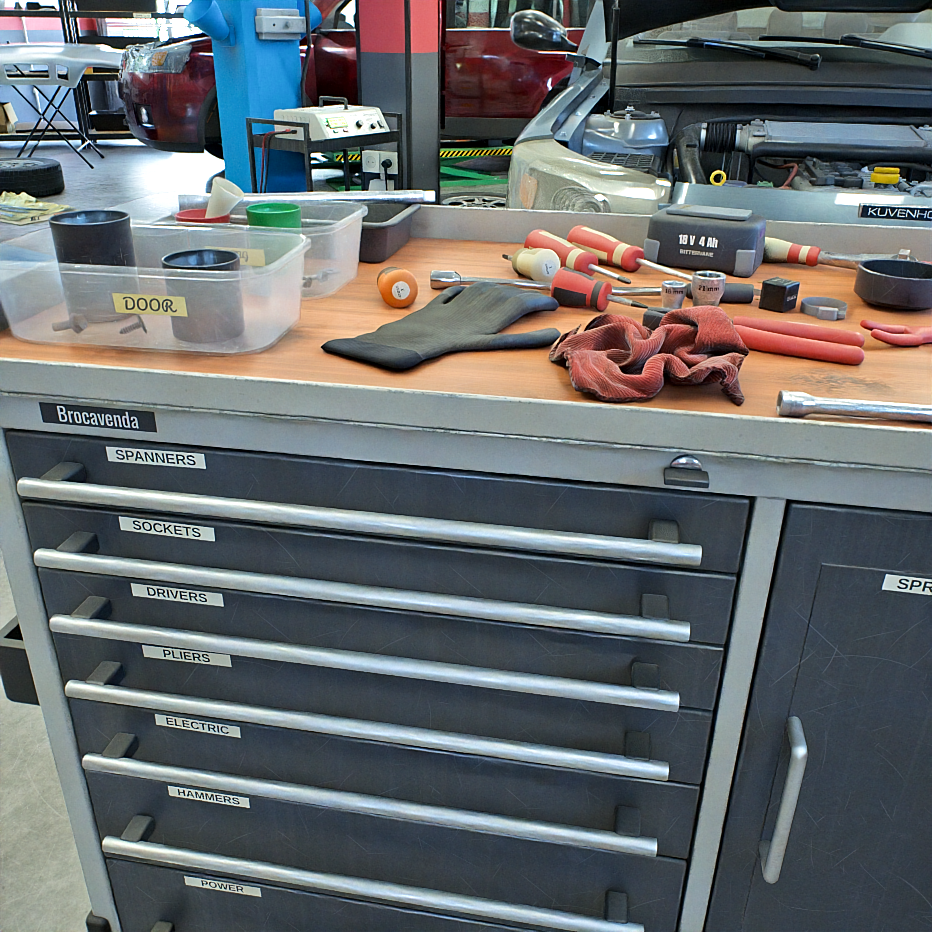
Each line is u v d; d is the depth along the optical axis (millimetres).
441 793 825
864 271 858
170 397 676
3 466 751
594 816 803
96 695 791
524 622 676
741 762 748
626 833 762
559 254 965
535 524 683
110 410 707
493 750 736
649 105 2869
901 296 836
